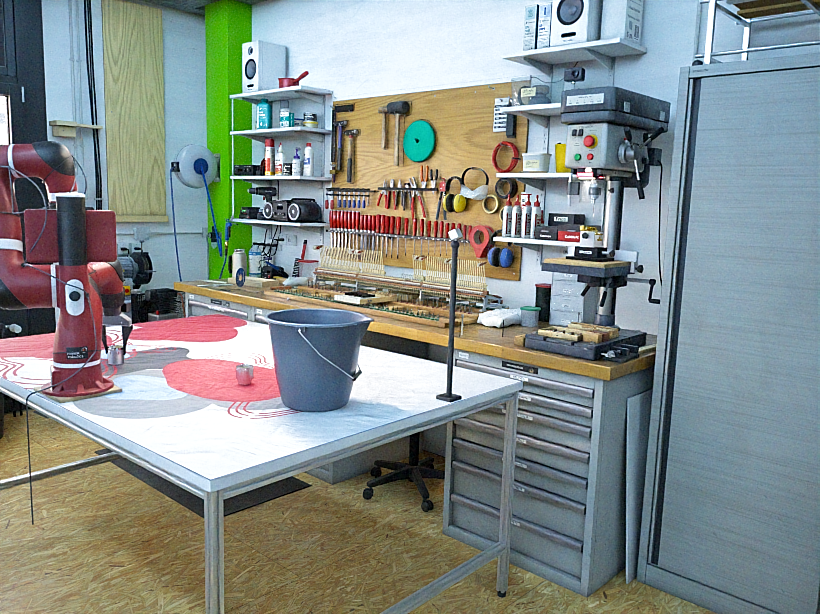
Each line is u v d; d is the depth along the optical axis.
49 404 2.127
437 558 2.919
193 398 2.200
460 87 3.750
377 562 2.872
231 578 2.719
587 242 2.732
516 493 2.869
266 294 4.032
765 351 2.394
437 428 4.100
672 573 2.690
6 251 2.147
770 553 2.441
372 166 4.245
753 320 2.411
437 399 2.271
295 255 4.857
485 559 2.511
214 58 4.963
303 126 4.485
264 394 2.268
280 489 3.547
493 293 3.742
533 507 2.818
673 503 2.663
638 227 3.164
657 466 2.693
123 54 4.861
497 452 2.898
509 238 3.319
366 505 3.404
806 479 2.342
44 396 2.173
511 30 3.524
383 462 3.705
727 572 2.547
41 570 2.735
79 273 2.156
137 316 4.701
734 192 2.417
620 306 3.257
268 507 3.349
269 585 2.678
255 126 4.794
